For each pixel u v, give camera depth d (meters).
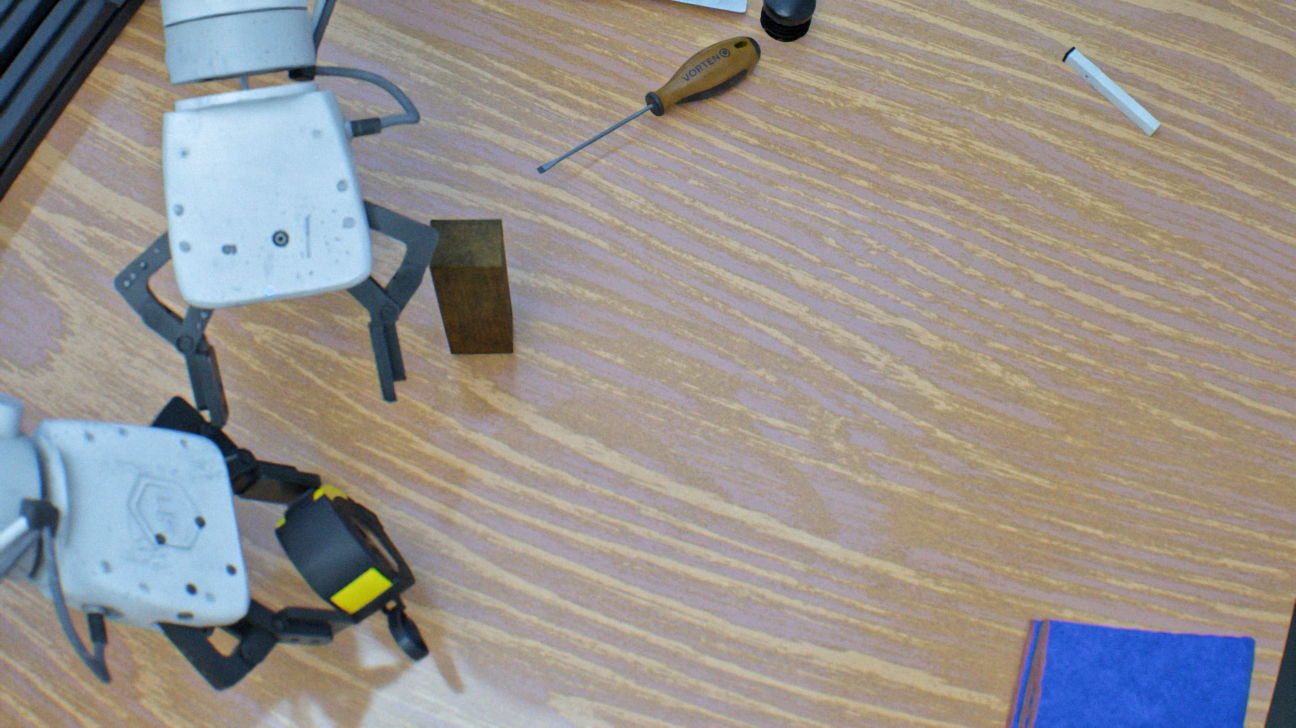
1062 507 0.707
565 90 0.872
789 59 0.911
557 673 0.614
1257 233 0.851
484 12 0.908
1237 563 0.683
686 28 0.919
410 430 0.699
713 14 0.930
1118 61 0.943
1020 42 0.945
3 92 0.763
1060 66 0.934
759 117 0.875
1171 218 0.854
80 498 0.440
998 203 0.849
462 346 0.725
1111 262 0.826
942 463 0.722
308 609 0.507
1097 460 0.729
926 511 0.700
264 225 0.543
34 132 0.775
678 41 0.911
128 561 0.437
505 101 0.860
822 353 0.764
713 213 0.821
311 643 0.512
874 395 0.748
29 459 0.424
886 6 0.954
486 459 0.694
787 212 0.828
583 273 0.782
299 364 0.716
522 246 0.790
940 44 0.935
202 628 0.484
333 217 0.556
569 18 0.913
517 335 0.749
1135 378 0.769
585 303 0.769
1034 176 0.866
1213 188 0.874
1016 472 0.721
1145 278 0.820
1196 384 0.768
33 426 0.654
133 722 0.543
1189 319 0.801
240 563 0.484
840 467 0.715
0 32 0.795
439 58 0.877
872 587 0.666
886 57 0.922
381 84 0.611
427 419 0.705
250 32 0.537
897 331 0.778
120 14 0.849
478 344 0.724
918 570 0.675
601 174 0.831
